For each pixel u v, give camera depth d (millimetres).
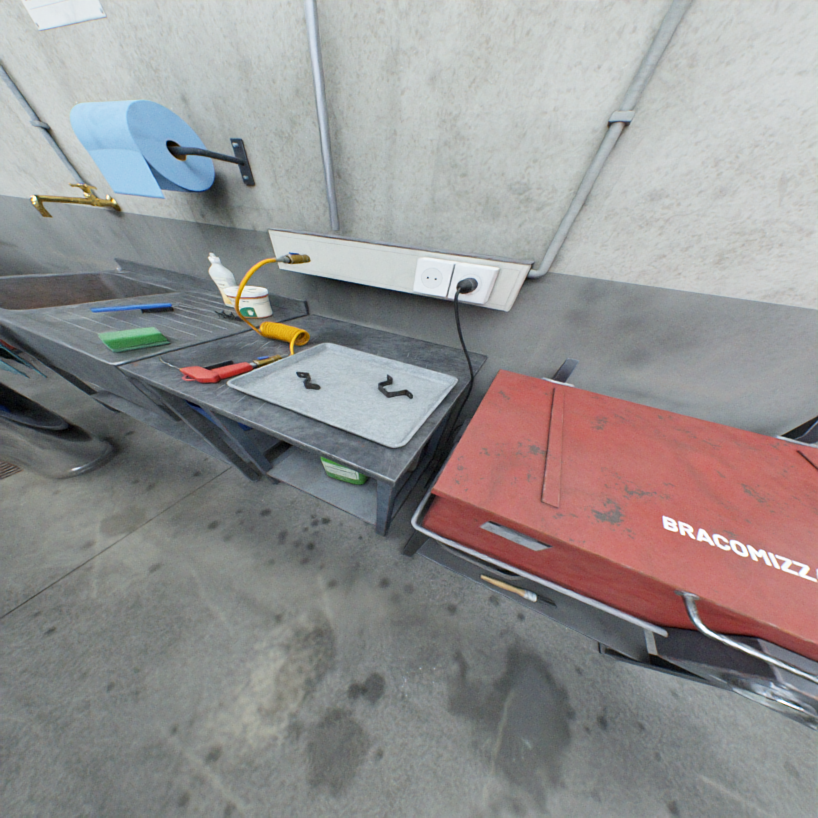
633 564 292
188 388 497
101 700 634
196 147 615
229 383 481
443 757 611
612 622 754
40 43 640
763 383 542
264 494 1134
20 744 574
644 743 656
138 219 960
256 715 637
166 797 538
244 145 619
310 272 705
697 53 322
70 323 699
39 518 967
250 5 448
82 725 602
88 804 525
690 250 446
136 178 602
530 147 435
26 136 886
